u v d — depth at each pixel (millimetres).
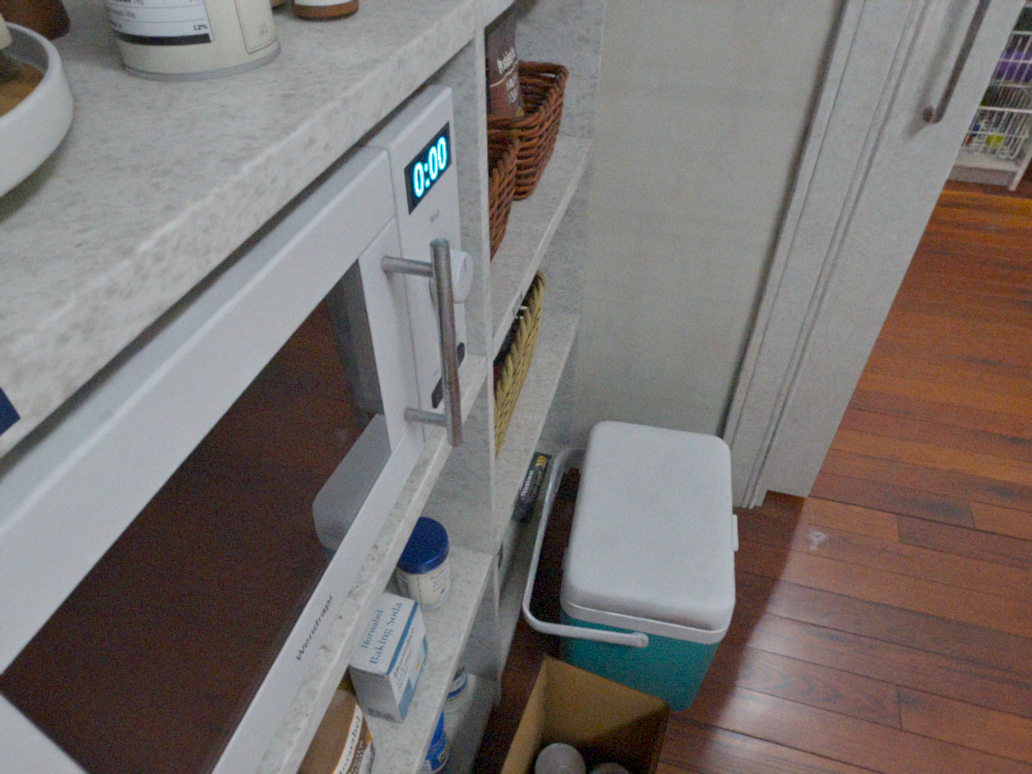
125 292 226
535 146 886
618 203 1183
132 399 248
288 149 299
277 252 323
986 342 1987
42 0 397
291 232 336
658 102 1059
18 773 228
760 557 1453
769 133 1042
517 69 940
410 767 724
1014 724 1196
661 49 1010
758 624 1340
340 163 395
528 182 922
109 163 278
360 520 472
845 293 1217
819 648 1302
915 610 1359
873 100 962
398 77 389
